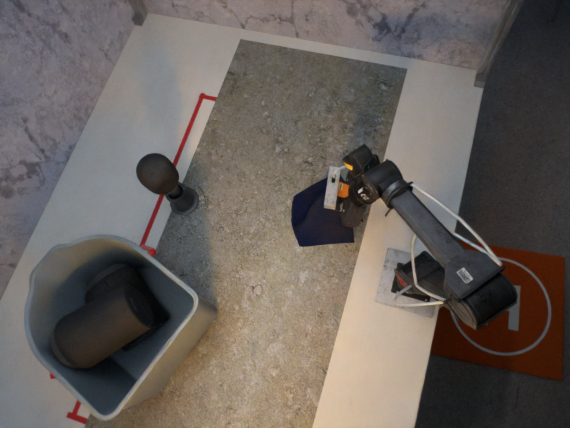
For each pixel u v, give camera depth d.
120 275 1.076
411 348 1.077
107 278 1.064
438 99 1.289
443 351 1.822
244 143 1.315
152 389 1.020
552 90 2.156
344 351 1.093
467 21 1.152
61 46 1.236
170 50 1.466
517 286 1.870
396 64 1.345
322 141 1.287
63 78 1.272
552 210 1.966
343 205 1.014
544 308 1.829
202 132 1.347
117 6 1.415
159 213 1.276
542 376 1.748
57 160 1.329
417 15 1.184
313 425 1.047
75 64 1.303
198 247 1.225
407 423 1.025
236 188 1.270
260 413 1.068
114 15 1.412
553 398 1.727
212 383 1.103
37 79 1.185
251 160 1.294
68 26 1.242
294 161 1.276
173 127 1.366
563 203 1.971
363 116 1.298
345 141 1.278
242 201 1.255
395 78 1.327
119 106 1.416
